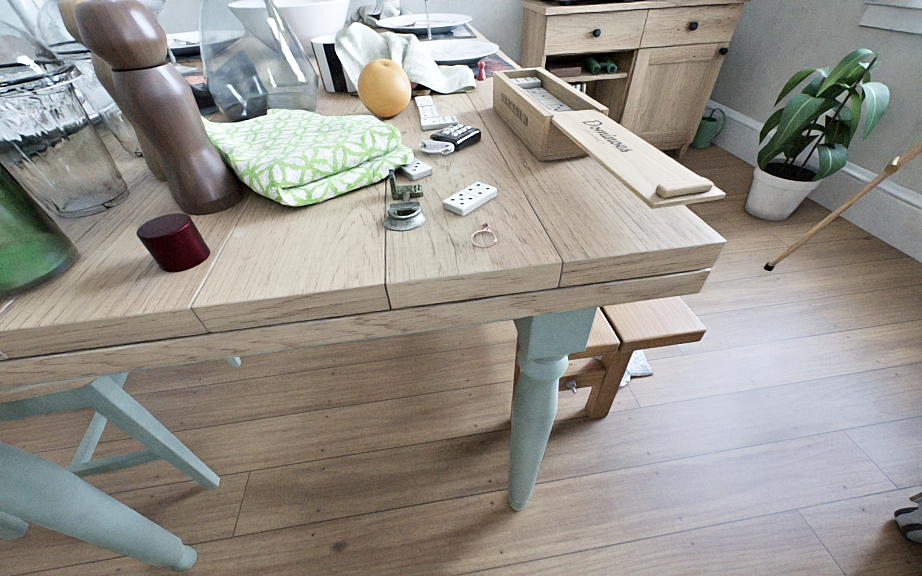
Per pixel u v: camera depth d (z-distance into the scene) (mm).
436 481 894
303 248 294
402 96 493
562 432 973
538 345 420
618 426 980
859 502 829
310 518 844
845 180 1635
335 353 1194
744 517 816
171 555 725
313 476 912
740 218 1687
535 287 283
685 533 797
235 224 325
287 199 325
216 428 1016
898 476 866
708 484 868
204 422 1030
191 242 273
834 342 1156
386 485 891
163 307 249
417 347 1200
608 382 888
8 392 570
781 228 1618
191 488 902
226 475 922
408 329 293
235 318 260
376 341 1225
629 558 768
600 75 1825
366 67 480
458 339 1219
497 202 336
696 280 306
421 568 768
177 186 322
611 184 354
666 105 1948
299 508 860
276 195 318
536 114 385
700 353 1143
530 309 299
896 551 761
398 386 1094
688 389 1053
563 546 788
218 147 353
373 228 312
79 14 245
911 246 1442
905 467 880
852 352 1126
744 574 742
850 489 849
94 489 585
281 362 1174
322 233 309
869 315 1233
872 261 1434
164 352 271
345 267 274
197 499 883
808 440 935
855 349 1134
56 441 1004
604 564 762
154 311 247
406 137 464
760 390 1043
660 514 826
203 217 335
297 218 328
